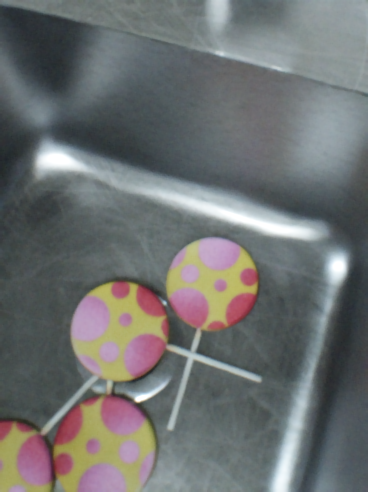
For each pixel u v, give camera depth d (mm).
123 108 378
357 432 246
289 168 370
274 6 312
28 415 350
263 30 302
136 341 362
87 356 355
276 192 405
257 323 381
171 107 356
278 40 298
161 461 335
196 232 418
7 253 410
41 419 348
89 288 396
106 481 321
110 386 354
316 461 312
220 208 423
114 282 382
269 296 391
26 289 396
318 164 353
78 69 355
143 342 362
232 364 366
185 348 373
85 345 358
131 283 382
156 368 365
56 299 392
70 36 327
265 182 399
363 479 211
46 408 352
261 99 315
